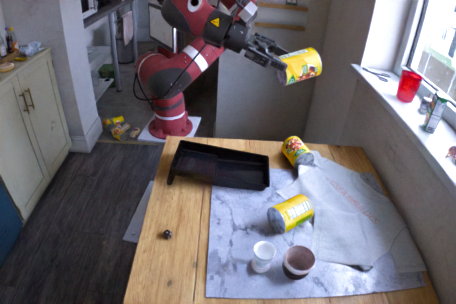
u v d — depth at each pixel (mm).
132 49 3738
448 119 818
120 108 2773
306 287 624
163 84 973
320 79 1713
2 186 1306
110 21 2612
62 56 1740
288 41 1663
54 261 1408
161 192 863
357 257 671
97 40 3200
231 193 869
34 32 1633
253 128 2037
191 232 751
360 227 749
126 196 1847
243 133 2065
